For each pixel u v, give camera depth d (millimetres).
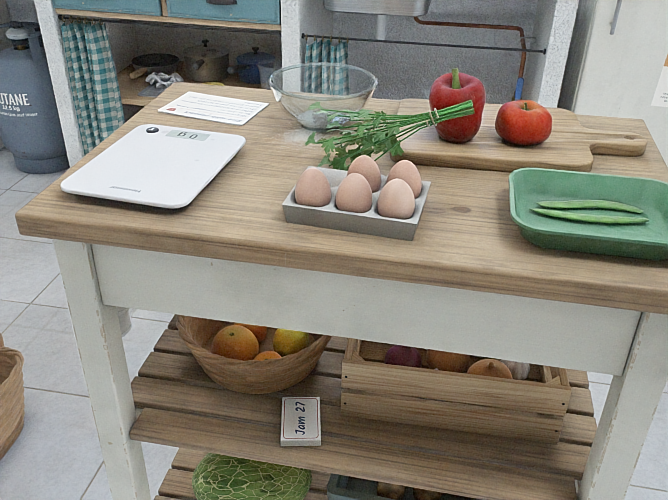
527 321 813
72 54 2403
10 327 2012
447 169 958
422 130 1024
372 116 908
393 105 1169
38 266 2283
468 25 2630
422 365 1193
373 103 1176
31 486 1542
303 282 847
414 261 760
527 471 1011
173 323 1290
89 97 2476
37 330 2002
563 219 839
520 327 819
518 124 952
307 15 2298
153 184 864
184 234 801
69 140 2596
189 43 2942
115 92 2481
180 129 1017
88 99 2477
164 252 821
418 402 1057
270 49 2886
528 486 988
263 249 789
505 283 750
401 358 1135
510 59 2719
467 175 942
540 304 797
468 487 985
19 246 2387
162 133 1003
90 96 2479
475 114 955
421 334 854
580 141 996
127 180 873
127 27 2865
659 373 803
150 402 1117
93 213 836
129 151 948
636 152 996
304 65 2338
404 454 1033
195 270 871
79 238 833
